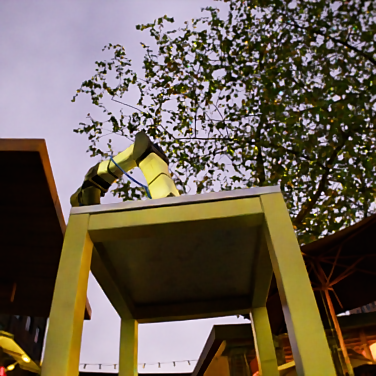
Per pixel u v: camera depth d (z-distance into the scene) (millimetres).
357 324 10386
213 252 589
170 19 7157
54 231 544
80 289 416
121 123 10798
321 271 3499
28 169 442
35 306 755
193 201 491
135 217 482
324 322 10393
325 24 8879
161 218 476
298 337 338
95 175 1035
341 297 3873
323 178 7817
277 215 457
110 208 496
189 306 721
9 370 7033
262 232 502
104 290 606
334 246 3279
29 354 6586
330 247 3333
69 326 371
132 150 960
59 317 379
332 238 2829
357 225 2689
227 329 10024
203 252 587
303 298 369
